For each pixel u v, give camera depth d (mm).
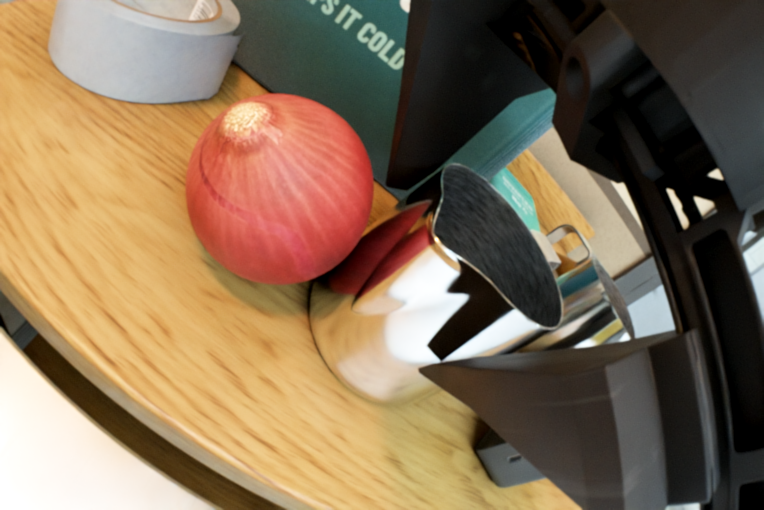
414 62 95
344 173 108
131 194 132
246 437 109
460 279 103
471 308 106
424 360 120
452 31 85
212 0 183
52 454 72
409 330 117
